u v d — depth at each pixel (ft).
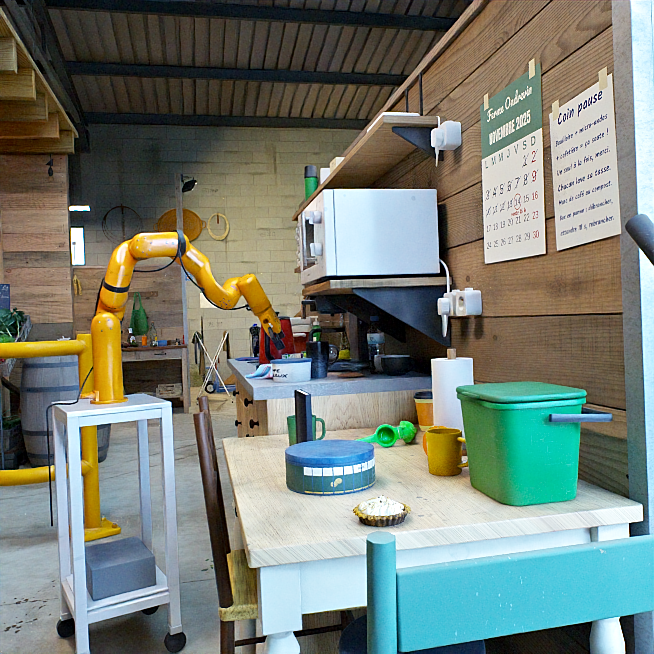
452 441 4.481
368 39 30.893
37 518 12.213
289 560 3.245
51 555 10.171
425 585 1.919
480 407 3.922
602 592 2.056
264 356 8.396
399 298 6.283
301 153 38.268
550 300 4.592
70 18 27.749
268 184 37.858
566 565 2.027
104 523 11.368
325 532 3.416
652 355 3.661
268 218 37.862
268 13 27.991
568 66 4.246
